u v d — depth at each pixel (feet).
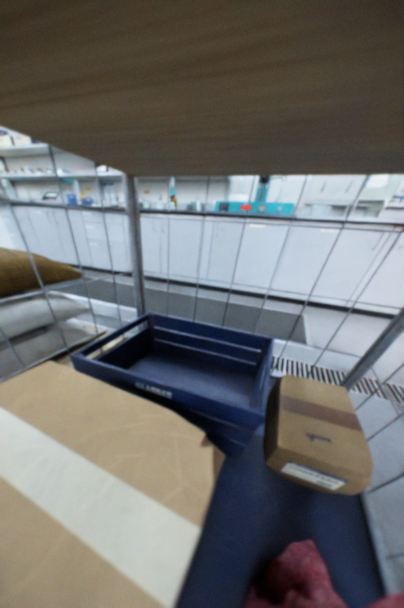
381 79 0.455
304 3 0.318
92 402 0.924
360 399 2.612
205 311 5.034
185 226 5.712
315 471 1.130
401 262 4.466
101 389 0.999
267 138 0.776
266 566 0.948
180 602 0.841
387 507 1.566
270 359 1.518
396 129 0.651
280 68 0.445
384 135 0.692
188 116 0.663
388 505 1.579
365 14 0.327
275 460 1.204
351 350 3.756
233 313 5.037
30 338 2.152
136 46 0.416
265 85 0.500
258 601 0.773
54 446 0.734
